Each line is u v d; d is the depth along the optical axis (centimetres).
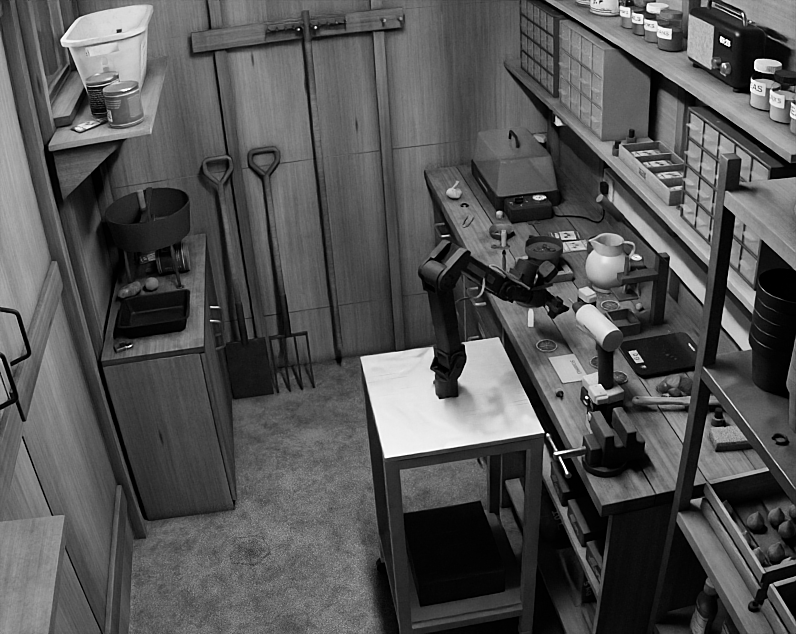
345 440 370.8
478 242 316.3
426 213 391.1
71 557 233.9
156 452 318.7
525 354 256.1
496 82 365.0
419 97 363.1
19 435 201.4
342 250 393.4
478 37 353.6
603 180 319.5
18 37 228.8
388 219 385.2
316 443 370.2
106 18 308.9
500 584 266.2
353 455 362.4
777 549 176.2
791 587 163.8
